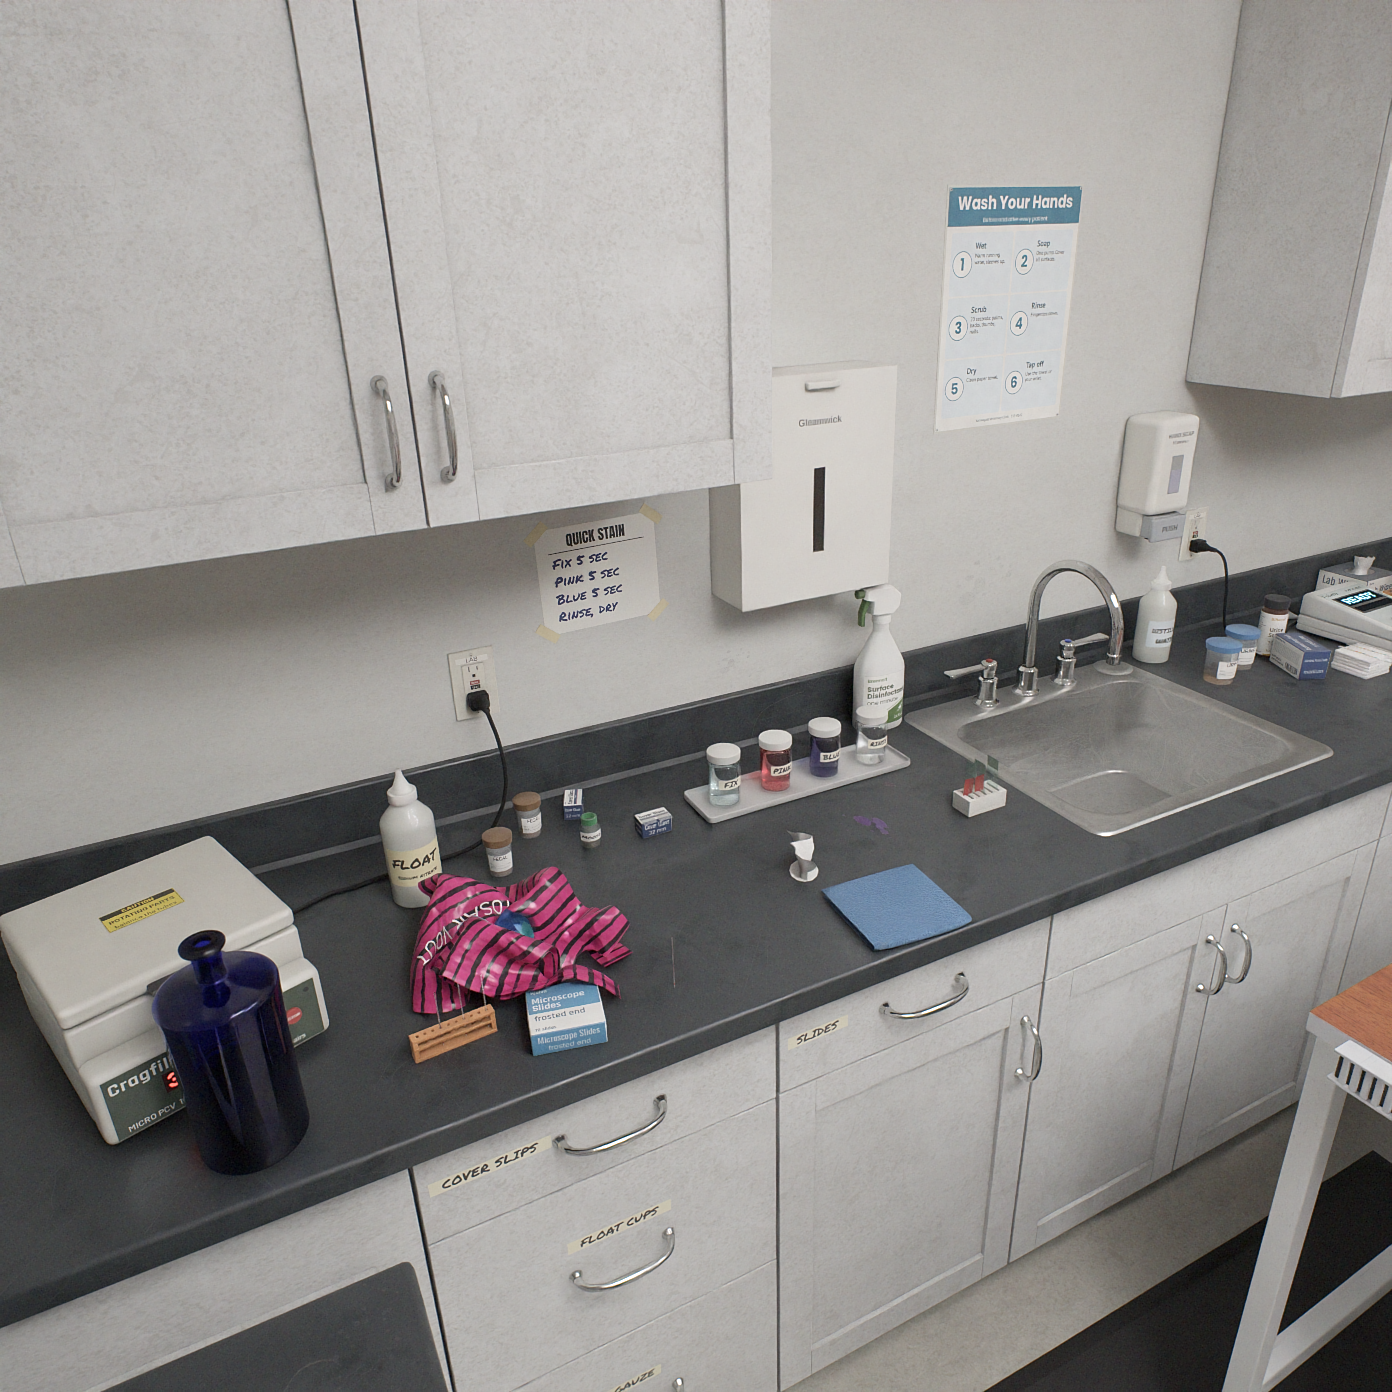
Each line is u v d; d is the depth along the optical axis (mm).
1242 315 1933
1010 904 1389
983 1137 1613
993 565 2009
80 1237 958
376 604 1484
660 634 1718
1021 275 1799
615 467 1230
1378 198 1683
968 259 1738
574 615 1633
